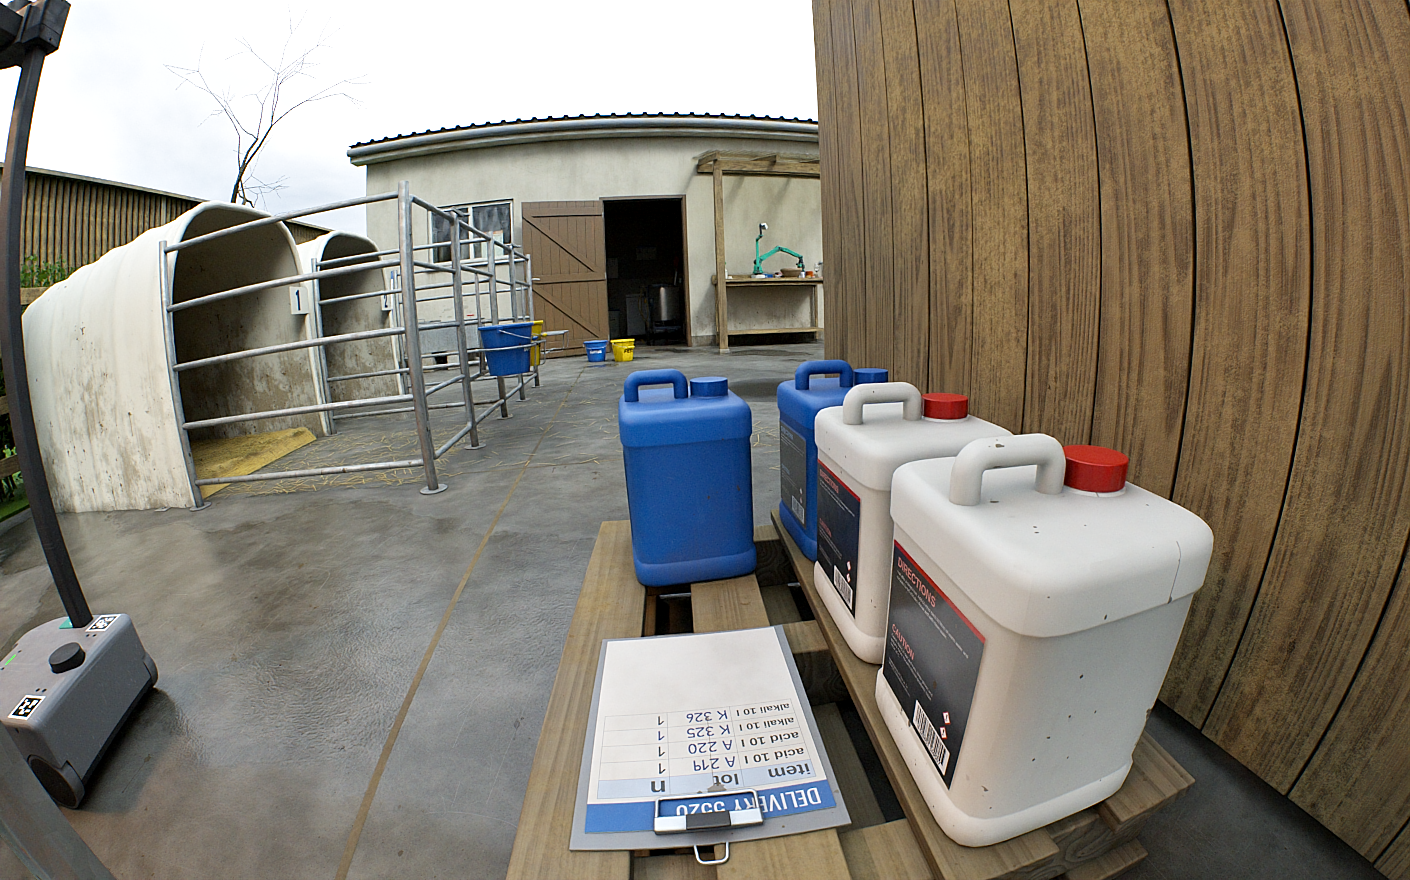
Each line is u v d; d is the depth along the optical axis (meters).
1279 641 0.382
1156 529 0.286
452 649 0.798
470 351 3.769
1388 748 0.220
